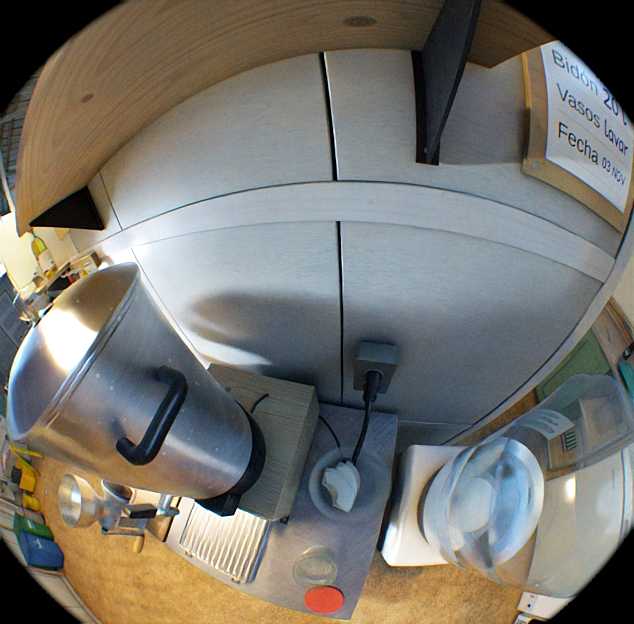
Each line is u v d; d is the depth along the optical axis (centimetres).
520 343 27.0
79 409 7.0
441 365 37.2
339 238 26.4
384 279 27.7
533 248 16.1
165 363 15.0
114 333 9.9
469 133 11.4
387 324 33.6
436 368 38.3
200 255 32.8
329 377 51.0
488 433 109.8
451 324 29.6
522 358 29.1
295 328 40.5
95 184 23.1
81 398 7.1
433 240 21.6
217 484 21.9
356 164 18.0
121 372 10.2
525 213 14.0
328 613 17.3
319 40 6.4
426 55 5.6
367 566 27.0
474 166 13.7
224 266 33.4
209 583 54.8
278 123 15.9
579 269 13.5
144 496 38.7
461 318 28.2
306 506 40.4
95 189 24.1
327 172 19.4
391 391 48.9
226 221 26.5
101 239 35.5
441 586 42.8
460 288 24.8
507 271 20.2
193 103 13.8
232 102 14.0
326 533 34.9
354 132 15.4
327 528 35.8
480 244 19.6
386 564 65.4
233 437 24.8
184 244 31.7
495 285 22.3
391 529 31.6
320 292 32.5
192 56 5.1
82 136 6.6
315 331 39.6
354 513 37.9
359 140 15.9
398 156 16.1
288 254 28.9
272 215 24.6
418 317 30.7
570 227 11.4
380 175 18.2
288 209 23.5
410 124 13.1
